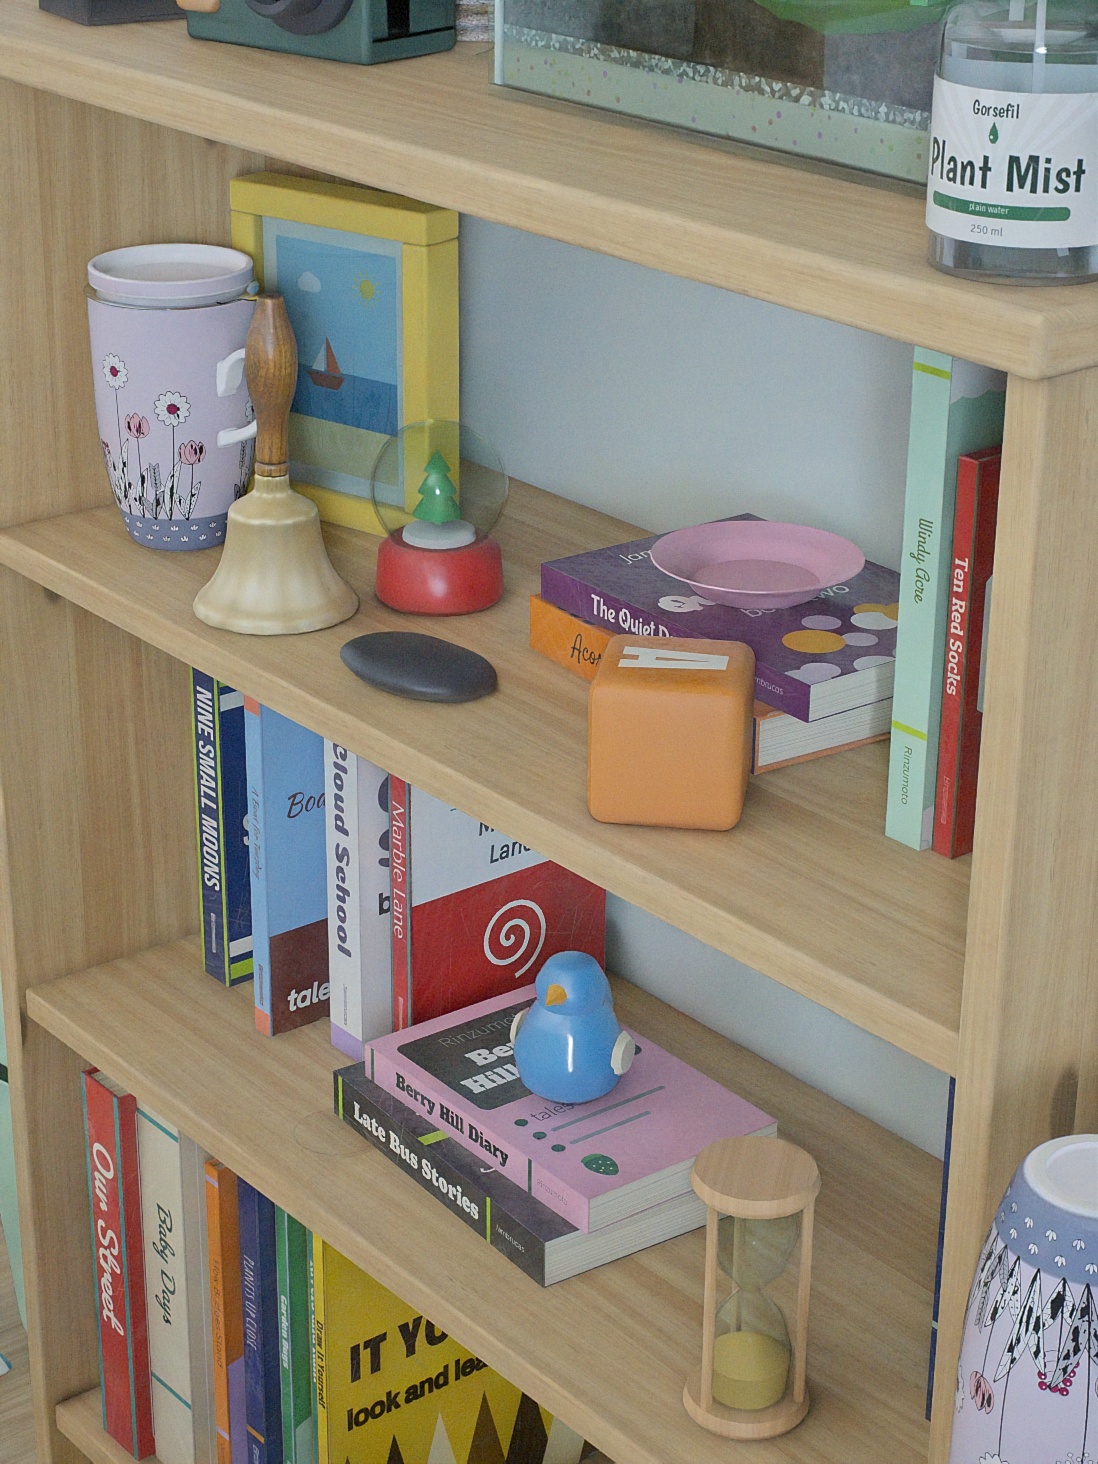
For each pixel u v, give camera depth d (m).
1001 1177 1.029
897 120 1.047
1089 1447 0.922
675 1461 1.244
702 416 1.486
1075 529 0.940
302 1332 1.594
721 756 1.165
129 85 1.277
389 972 1.554
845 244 0.975
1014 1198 0.930
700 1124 1.419
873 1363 1.312
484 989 1.576
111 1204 1.644
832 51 1.065
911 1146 1.489
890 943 1.092
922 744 1.152
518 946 1.583
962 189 0.919
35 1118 1.675
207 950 1.653
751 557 1.353
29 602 1.562
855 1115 1.518
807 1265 1.241
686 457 1.504
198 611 1.408
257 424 1.385
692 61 1.126
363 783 1.499
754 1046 1.580
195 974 1.658
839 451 1.411
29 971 1.639
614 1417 1.273
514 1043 1.438
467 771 1.239
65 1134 1.693
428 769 1.254
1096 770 0.989
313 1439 1.621
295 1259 1.573
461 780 1.235
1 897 1.621
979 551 1.112
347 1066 1.509
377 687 1.310
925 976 1.067
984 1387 0.939
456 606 1.412
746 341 1.445
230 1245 1.586
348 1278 1.530
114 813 1.643
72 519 1.549
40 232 1.495
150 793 1.655
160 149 1.526
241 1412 1.632
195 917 1.705
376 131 1.149
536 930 1.588
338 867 1.531
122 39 1.350
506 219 1.087
